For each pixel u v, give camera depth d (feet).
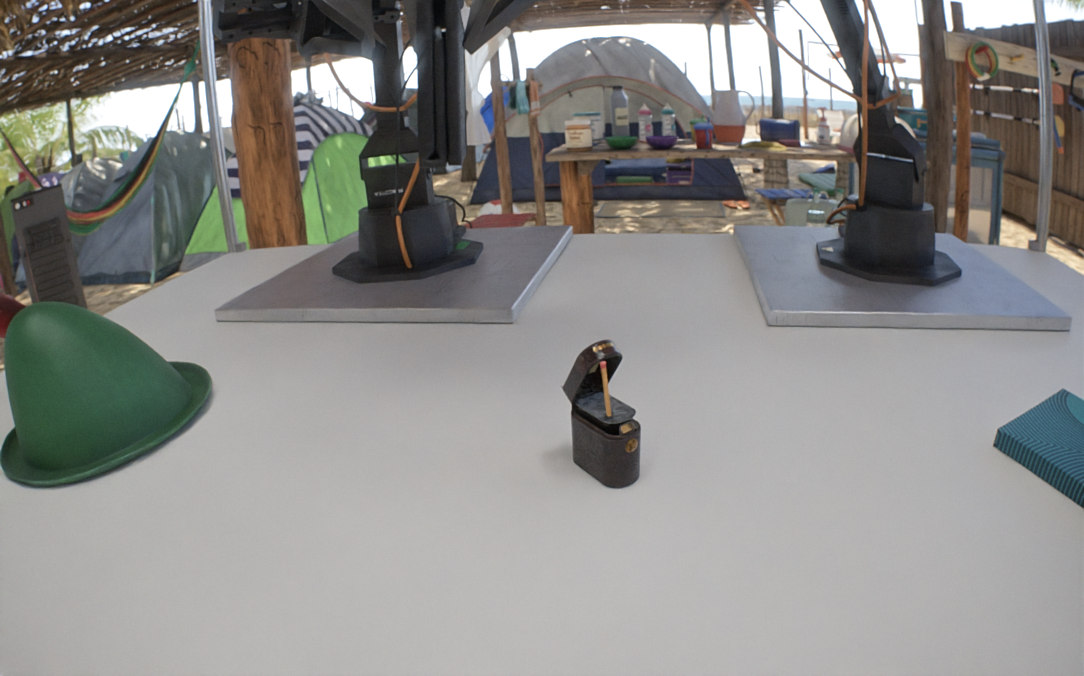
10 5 6.934
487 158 18.788
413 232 2.647
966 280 2.021
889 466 1.133
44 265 8.558
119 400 1.460
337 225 14.027
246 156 5.053
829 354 1.681
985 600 0.717
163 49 21.381
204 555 1.075
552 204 17.861
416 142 2.644
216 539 1.126
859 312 1.820
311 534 1.144
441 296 2.327
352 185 15.260
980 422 1.205
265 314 2.410
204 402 1.685
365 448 1.450
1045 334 1.588
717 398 1.521
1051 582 0.684
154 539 1.116
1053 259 2.403
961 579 0.782
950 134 7.374
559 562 1.030
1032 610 0.651
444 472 1.332
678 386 1.606
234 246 3.902
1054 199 11.295
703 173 17.055
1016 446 1.024
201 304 2.794
